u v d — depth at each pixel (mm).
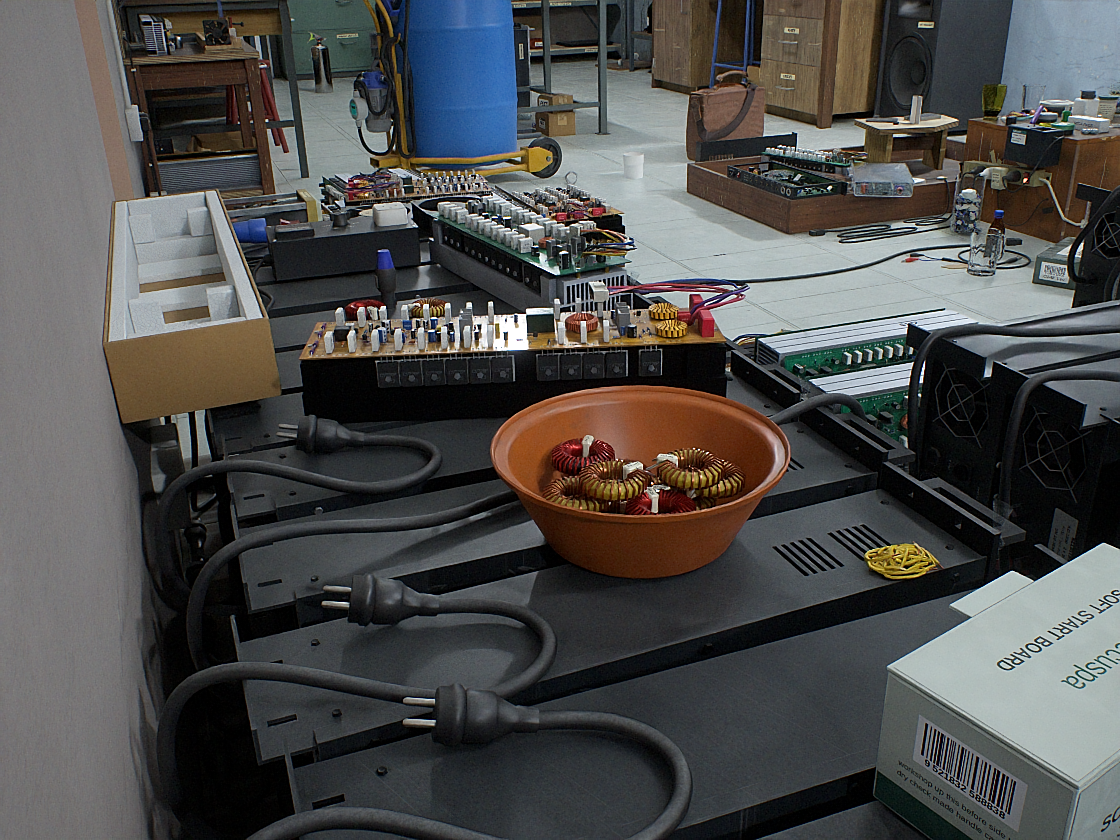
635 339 1100
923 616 769
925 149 4438
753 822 606
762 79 6131
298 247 1568
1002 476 1122
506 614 770
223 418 1132
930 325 2069
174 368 1063
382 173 3669
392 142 4407
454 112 4374
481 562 853
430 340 1107
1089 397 1124
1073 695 541
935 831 569
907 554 814
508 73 4452
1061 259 2992
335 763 645
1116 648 576
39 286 670
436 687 709
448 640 757
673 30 7053
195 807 1138
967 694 544
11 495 463
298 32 8375
